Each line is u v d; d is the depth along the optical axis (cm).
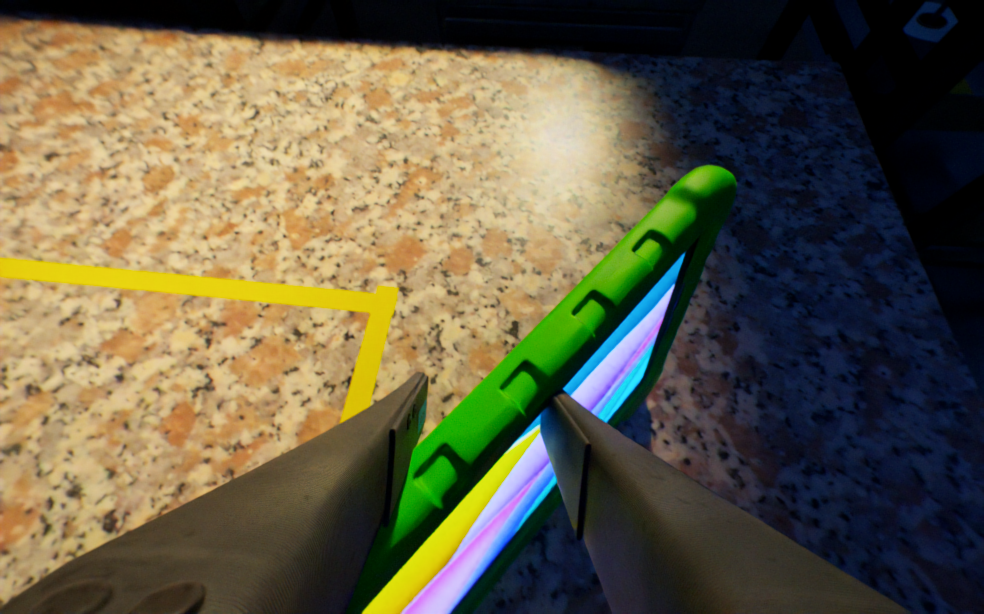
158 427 31.6
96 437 31.4
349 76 50.5
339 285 37.0
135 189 42.7
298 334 34.9
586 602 26.1
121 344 34.8
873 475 29.1
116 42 54.2
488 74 50.1
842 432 30.4
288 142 45.5
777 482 29.0
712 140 44.3
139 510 29.1
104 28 55.6
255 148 45.2
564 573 26.8
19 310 36.5
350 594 6.1
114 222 40.8
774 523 27.9
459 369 33.2
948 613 25.7
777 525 27.8
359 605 9.9
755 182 41.5
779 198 40.5
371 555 9.8
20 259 39.0
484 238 39.0
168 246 39.4
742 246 38.0
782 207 40.0
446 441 10.9
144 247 39.4
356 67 51.3
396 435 8.3
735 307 35.2
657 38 62.3
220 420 31.8
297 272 37.7
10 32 55.2
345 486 5.7
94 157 44.9
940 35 124.3
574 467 8.9
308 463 6.0
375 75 50.5
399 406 9.5
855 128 44.6
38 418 32.2
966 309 117.3
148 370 33.7
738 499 28.5
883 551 27.1
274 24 187.7
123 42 54.2
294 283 37.2
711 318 34.8
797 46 172.3
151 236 39.9
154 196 42.3
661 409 31.4
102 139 46.1
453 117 46.7
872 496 28.5
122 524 28.7
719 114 46.1
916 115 78.9
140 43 54.1
